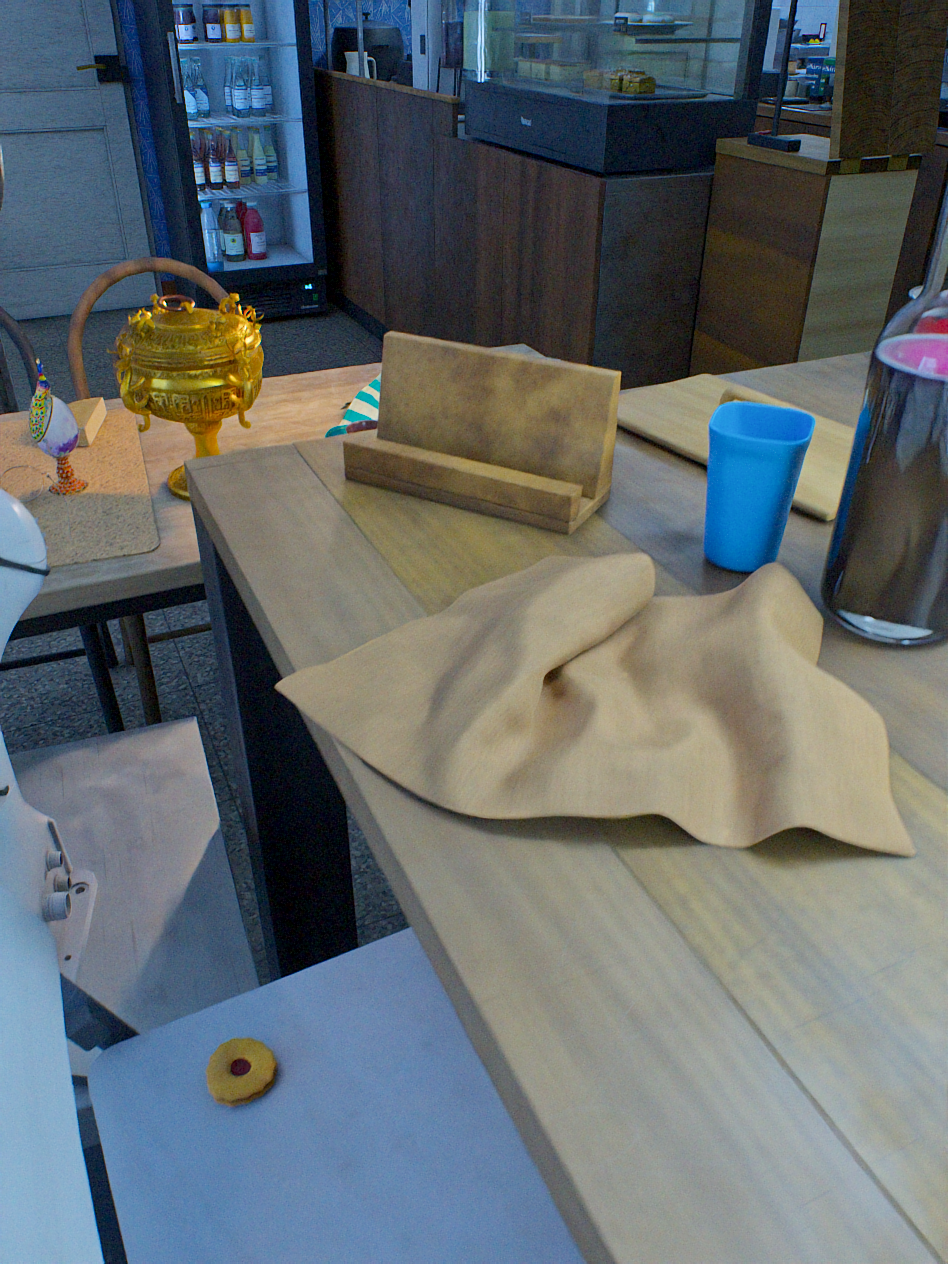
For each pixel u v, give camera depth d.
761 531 0.652
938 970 0.404
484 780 0.486
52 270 4.581
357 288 4.504
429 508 0.758
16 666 1.963
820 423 0.875
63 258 4.587
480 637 0.566
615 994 0.394
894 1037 0.378
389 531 0.725
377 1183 0.575
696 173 2.681
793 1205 0.325
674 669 0.552
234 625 0.829
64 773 1.051
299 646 0.599
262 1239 0.549
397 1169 0.582
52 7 4.098
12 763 1.063
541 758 0.489
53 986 0.576
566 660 0.545
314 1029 0.660
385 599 0.645
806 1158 0.338
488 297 3.308
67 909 0.846
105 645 2.247
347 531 0.725
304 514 0.748
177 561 1.170
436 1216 0.560
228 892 0.915
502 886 0.441
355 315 4.643
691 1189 0.330
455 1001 0.418
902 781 0.500
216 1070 0.622
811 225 2.410
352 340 4.406
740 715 0.513
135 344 1.193
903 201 2.464
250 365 1.244
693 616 0.604
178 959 0.851
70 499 1.303
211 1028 0.659
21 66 4.155
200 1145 0.593
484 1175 0.580
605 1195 0.328
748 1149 0.341
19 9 4.055
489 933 0.419
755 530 0.652
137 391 1.220
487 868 0.450
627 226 2.662
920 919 0.426
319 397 1.636
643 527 0.733
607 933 0.419
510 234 3.069
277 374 4.017
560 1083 0.361
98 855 0.952
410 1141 0.597
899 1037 0.378
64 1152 0.487
